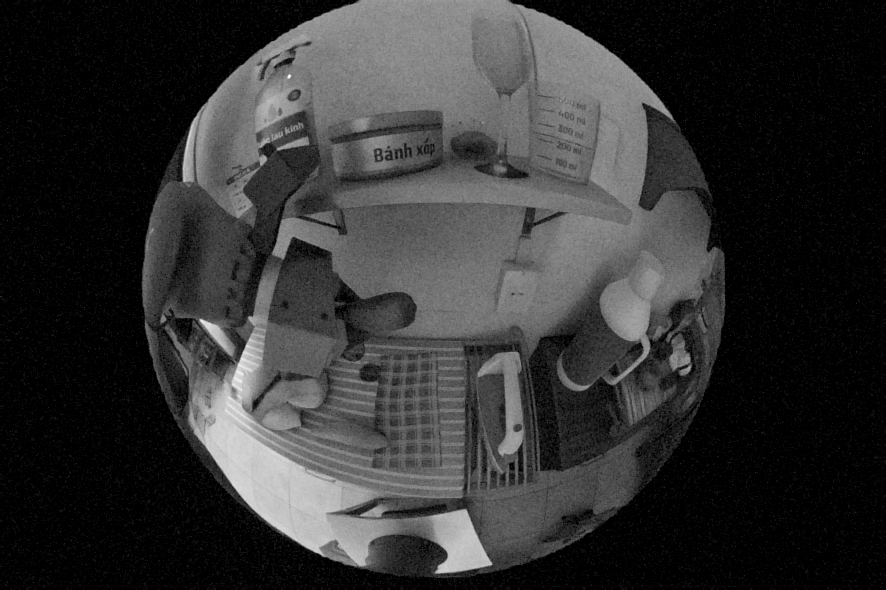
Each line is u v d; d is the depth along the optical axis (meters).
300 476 0.733
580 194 0.163
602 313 0.331
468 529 0.281
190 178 0.214
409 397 0.481
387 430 0.417
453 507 0.390
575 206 0.163
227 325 0.121
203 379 1.018
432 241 0.406
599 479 0.568
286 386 0.391
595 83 0.139
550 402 0.474
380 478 0.326
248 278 0.125
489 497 0.721
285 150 0.080
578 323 0.566
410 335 0.626
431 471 0.345
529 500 0.646
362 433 0.368
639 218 0.306
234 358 1.230
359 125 0.145
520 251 0.393
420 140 0.171
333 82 0.193
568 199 0.159
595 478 0.593
